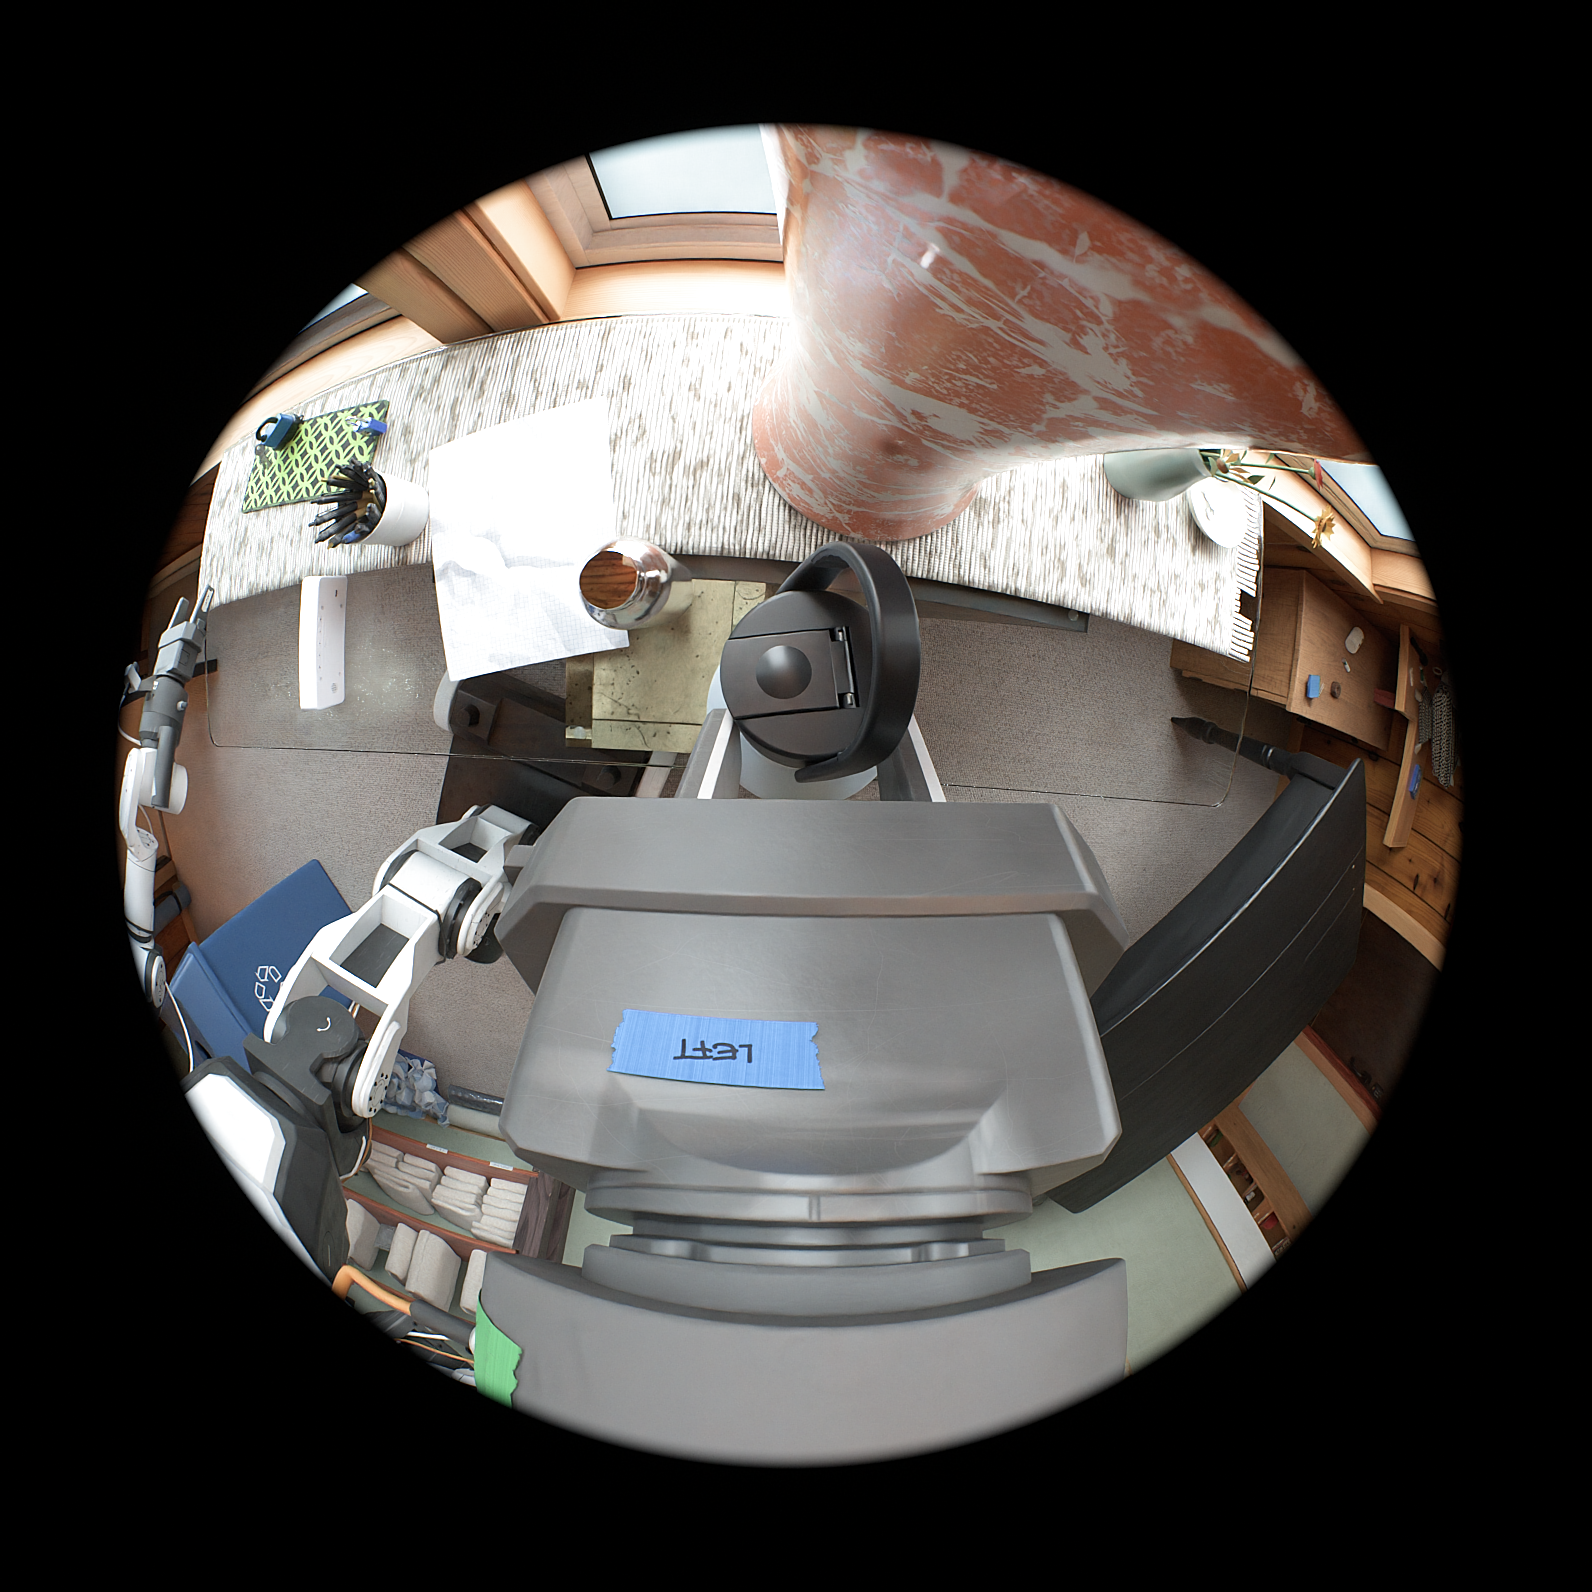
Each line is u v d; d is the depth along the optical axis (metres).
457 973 1.521
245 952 0.888
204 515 0.587
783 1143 0.051
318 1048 0.394
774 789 0.184
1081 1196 1.087
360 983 0.501
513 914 0.085
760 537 0.501
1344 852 0.776
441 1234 1.044
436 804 1.333
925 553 0.516
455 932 0.715
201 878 1.322
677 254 0.396
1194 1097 0.984
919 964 0.072
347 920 0.554
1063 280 0.064
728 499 0.485
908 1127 0.053
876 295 0.121
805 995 0.069
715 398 0.446
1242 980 0.843
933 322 0.118
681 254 0.396
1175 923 0.922
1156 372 0.079
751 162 0.239
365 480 0.346
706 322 0.412
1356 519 0.502
